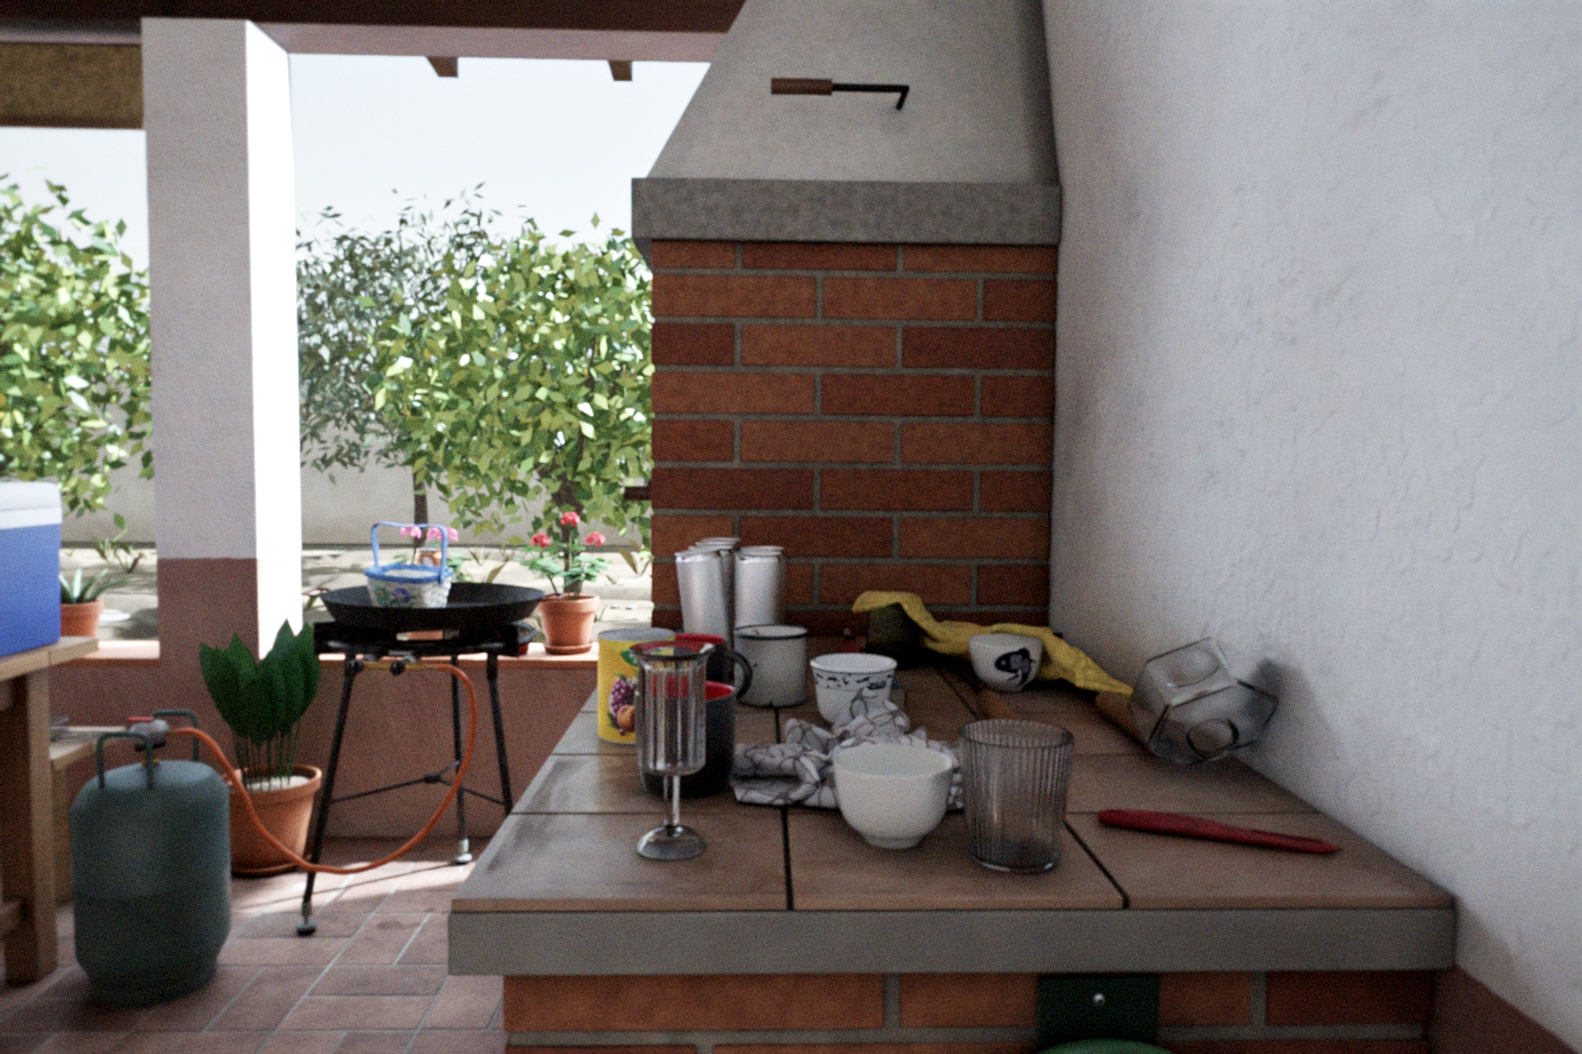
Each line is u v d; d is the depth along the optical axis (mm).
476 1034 2237
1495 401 684
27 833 2410
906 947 703
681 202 1644
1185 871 752
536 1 3246
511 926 694
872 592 1478
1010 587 1714
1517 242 665
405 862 3164
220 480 3286
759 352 1679
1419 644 761
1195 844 805
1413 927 713
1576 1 619
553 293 7749
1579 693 612
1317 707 898
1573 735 617
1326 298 889
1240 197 1050
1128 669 1355
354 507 13685
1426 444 754
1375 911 712
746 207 1648
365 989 2418
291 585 3542
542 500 13756
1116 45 1419
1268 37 994
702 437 1683
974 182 1673
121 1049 2167
